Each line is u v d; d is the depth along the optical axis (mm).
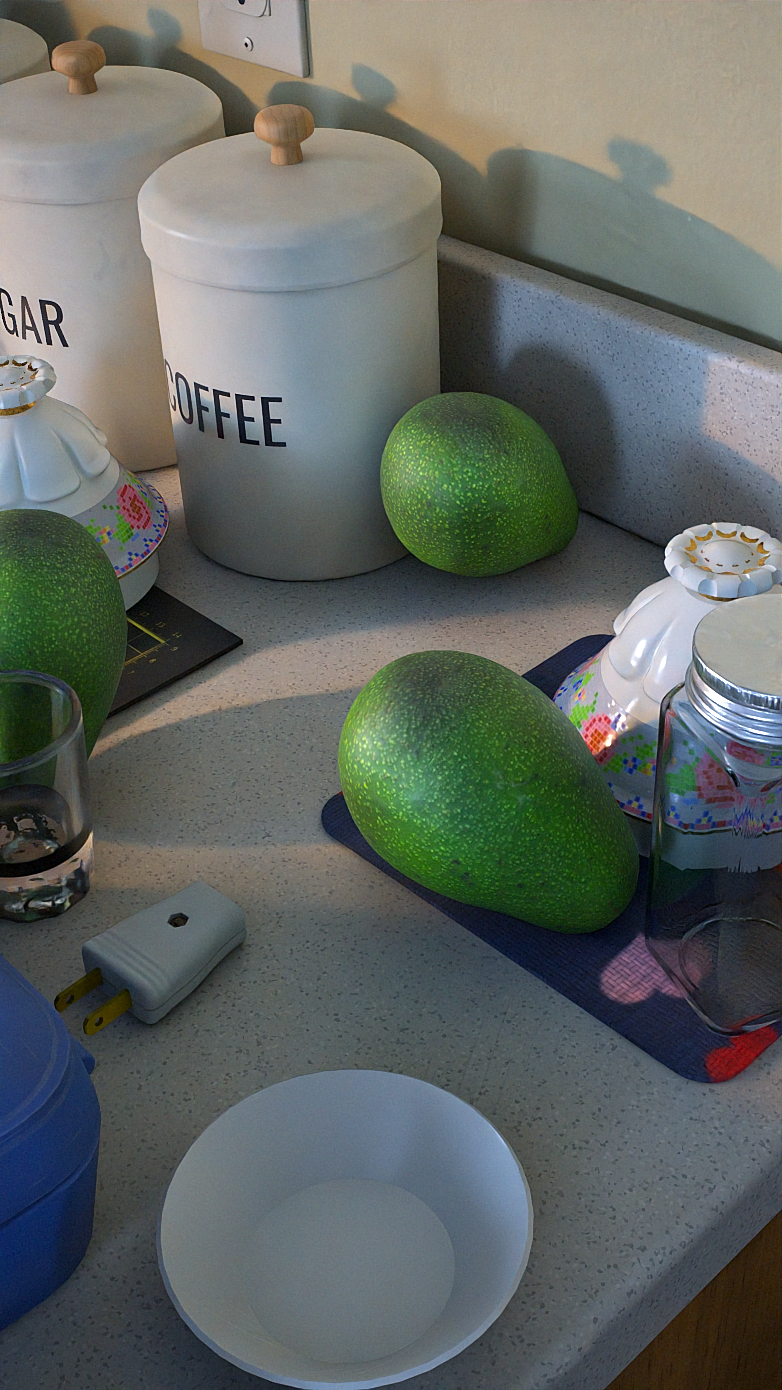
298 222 569
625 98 607
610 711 511
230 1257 404
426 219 592
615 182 628
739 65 566
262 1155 420
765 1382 557
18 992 388
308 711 587
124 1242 417
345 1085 426
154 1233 419
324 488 626
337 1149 425
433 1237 410
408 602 638
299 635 624
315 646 618
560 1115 443
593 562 655
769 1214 446
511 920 498
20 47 745
